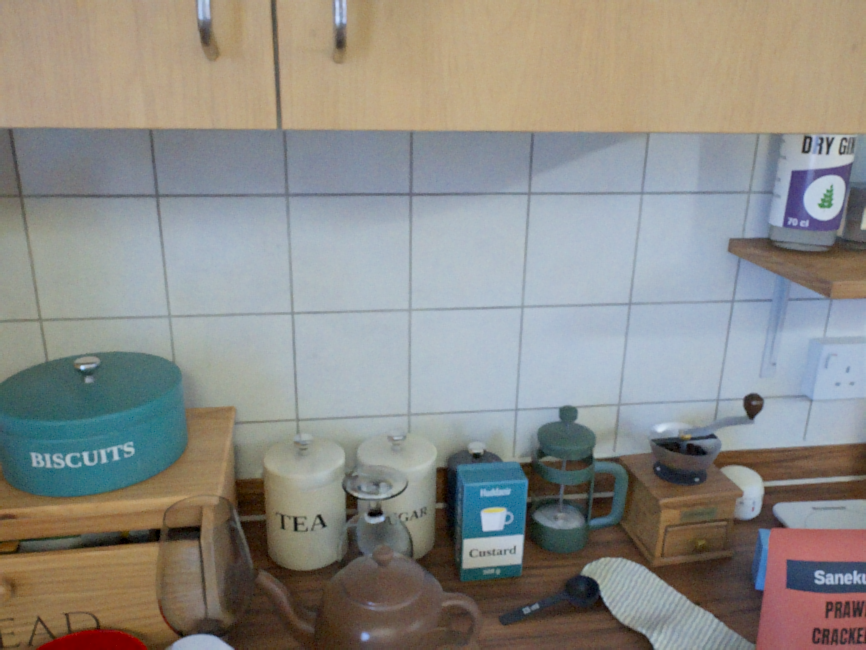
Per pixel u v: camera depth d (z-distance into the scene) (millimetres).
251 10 547
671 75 607
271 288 939
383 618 704
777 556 690
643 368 1054
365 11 558
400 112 585
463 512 878
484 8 570
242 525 1012
